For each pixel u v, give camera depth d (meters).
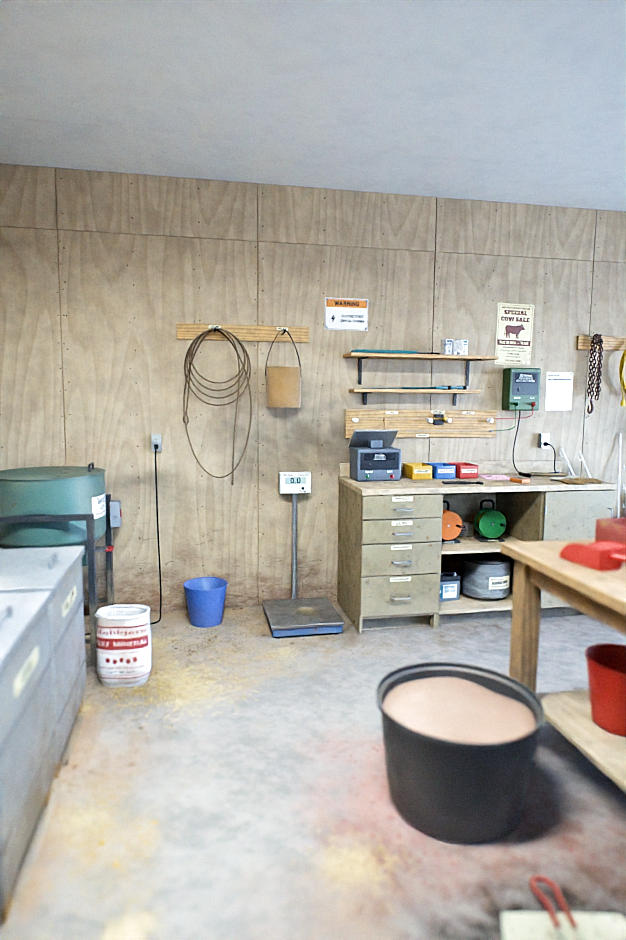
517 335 4.311
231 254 3.871
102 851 1.912
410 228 4.076
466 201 4.129
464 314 4.218
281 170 3.630
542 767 2.368
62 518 3.117
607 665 2.387
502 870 1.849
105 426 3.841
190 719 2.697
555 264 4.307
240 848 1.930
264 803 2.144
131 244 3.749
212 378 3.936
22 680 1.795
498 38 2.282
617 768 2.002
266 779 2.279
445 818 1.944
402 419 4.197
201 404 3.941
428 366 4.211
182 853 1.906
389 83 2.615
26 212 3.615
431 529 3.685
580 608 2.031
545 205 4.256
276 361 4.003
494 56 2.402
